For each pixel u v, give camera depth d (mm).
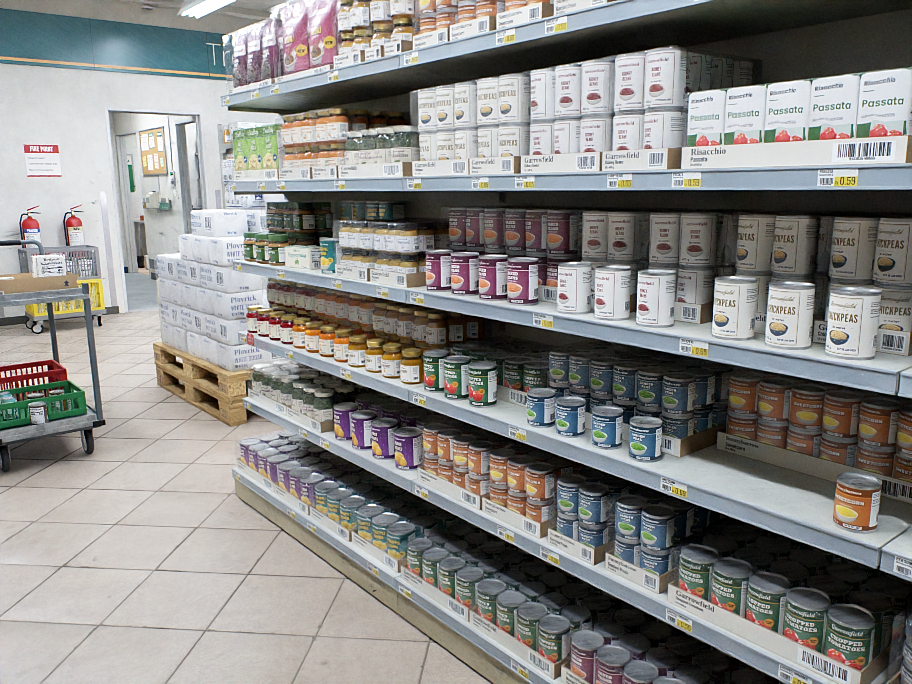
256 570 2603
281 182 2645
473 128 1911
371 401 2690
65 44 7325
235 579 2545
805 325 1315
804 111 1250
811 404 1515
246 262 2981
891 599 1400
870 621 1322
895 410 1408
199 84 8187
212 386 4366
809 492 1444
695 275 1576
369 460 2438
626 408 1745
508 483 1956
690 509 1666
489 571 2094
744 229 1469
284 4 8203
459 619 2061
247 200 4375
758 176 1299
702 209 1806
